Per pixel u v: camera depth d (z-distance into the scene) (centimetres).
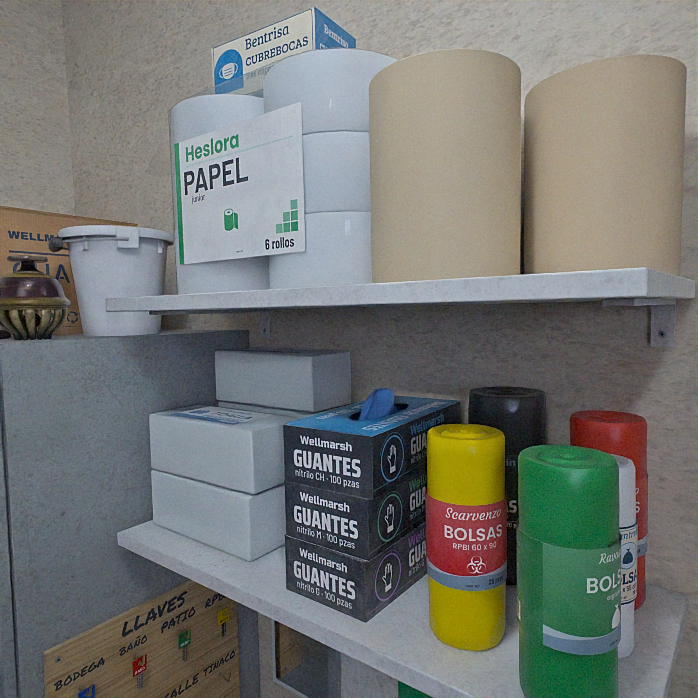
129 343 85.4
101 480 82.5
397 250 49.7
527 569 44.1
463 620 51.9
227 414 80.9
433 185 47.5
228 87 77.0
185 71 112.0
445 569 52.2
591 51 64.5
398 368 84.5
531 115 55.4
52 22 139.8
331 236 63.5
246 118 74.8
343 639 55.1
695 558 61.5
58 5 140.9
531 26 68.5
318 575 60.9
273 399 85.2
